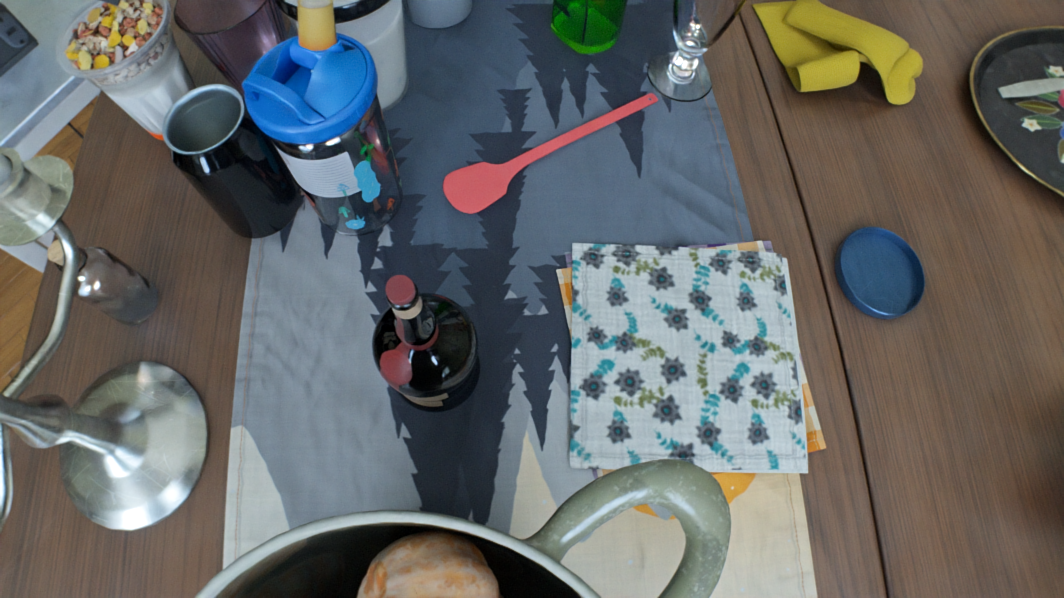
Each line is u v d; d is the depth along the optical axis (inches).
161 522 14.31
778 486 15.00
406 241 17.69
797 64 20.09
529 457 15.28
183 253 17.47
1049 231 18.41
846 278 17.43
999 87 20.96
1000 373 16.29
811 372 16.30
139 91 16.08
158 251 17.48
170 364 16.06
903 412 15.82
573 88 20.12
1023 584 13.84
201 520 14.39
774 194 18.64
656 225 18.05
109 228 17.79
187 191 18.36
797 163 19.16
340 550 10.60
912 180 19.06
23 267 49.01
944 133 19.98
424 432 15.49
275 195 16.20
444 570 9.03
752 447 15.25
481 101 19.83
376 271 17.29
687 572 8.53
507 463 15.21
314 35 12.07
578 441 15.32
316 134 12.55
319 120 12.35
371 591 9.36
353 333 16.53
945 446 15.41
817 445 15.38
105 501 13.94
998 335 16.79
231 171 14.22
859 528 14.54
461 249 17.62
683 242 17.84
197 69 20.50
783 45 21.16
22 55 25.02
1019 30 21.78
